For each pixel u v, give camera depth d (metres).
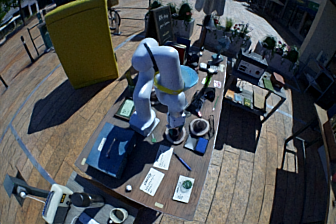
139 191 0.584
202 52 1.367
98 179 0.589
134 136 0.691
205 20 1.494
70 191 0.564
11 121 1.339
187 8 2.565
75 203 0.386
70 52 1.406
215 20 2.543
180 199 0.570
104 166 0.556
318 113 1.007
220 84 1.078
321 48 1.839
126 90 0.959
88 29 1.305
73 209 0.538
